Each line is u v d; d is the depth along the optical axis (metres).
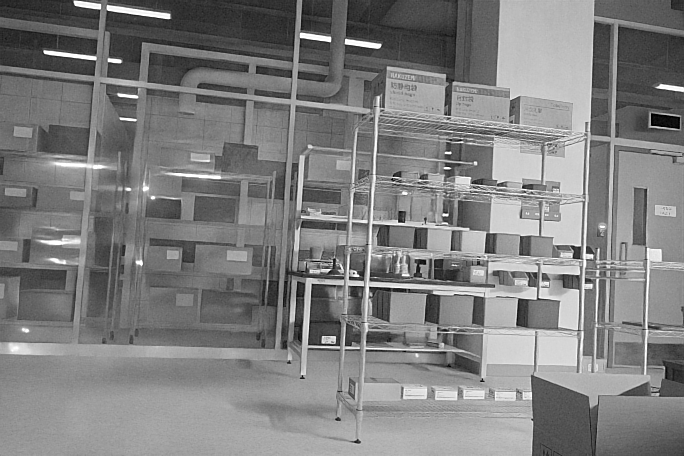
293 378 4.421
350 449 2.800
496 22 5.241
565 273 5.223
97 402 3.389
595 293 3.699
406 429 3.205
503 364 5.046
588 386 1.855
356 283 4.534
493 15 5.307
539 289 3.607
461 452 2.855
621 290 5.966
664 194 6.128
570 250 5.014
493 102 3.235
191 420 3.133
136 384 3.910
